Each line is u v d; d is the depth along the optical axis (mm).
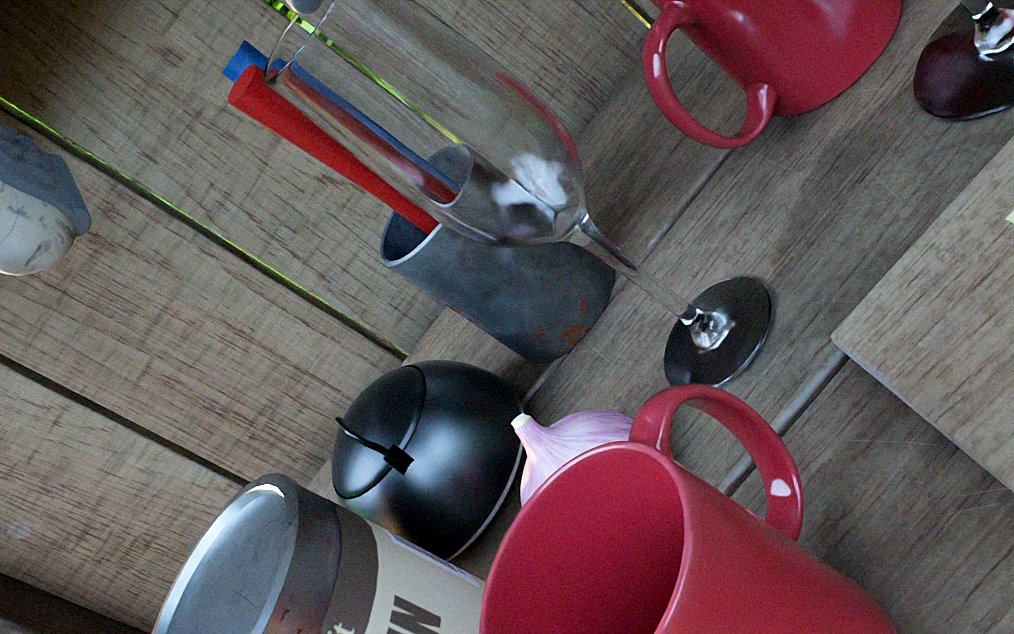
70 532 683
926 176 401
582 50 650
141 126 595
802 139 475
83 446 662
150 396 661
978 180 355
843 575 315
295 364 680
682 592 251
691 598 252
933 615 305
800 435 382
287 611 366
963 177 386
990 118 391
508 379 568
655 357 475
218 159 615
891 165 420
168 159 607
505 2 625
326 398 696
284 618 365
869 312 362
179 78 591
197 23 582
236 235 636
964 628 296
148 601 720
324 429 705
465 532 482
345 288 669
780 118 497
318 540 387
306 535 384
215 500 703
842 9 447
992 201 345
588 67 656
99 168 602
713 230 492
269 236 642
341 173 462
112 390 653
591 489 318
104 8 566
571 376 521
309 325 672
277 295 658
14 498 663
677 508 323
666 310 487
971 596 299
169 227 622
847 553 340
